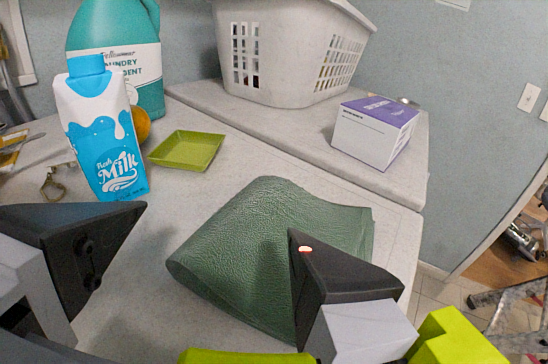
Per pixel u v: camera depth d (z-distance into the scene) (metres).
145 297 0.106
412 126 0.376
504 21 0.540
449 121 0.808
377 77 0.902
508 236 1.283
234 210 0.164
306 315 0.052
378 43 0.837
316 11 0.351
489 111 0.700
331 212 0.210
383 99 0.420
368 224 0.201
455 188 0.893
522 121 0.633
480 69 0.662
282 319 0.112
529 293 0.641
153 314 0.098
